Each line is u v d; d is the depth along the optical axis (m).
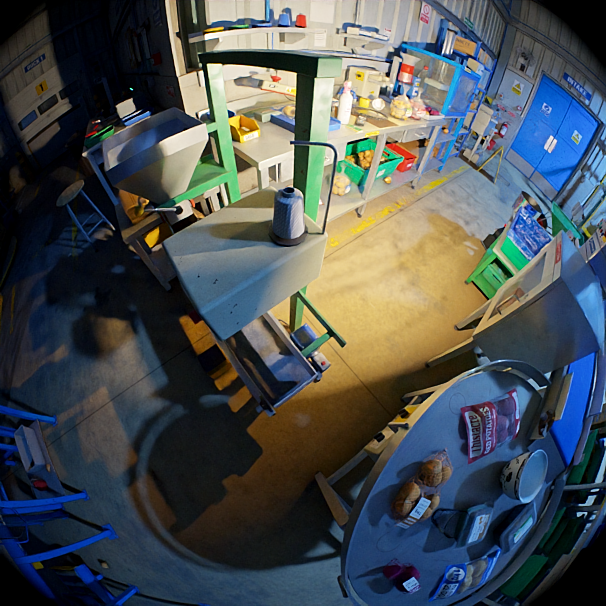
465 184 2.391
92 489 0.845
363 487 0.442
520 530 0.223
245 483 1.025
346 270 1.664
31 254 1.762
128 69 1.947
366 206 1.997
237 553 0.790
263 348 0.971
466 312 1.527
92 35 1.447
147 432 1.113
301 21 0.699
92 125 1.417
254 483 1.028
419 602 0.202
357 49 1.182
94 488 0.853
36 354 1.235
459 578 0.207
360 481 1.034
